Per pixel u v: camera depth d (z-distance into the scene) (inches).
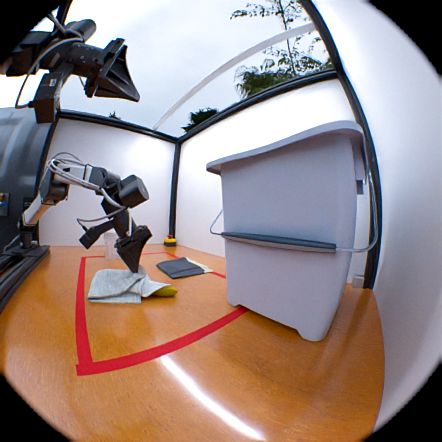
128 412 2.32
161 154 46.09
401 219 6.54
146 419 2.26
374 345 4.63
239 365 6.34
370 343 5.01
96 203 33.51
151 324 9.61
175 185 49.03
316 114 19.13
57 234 25.98
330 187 7.01
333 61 11.60
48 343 3.72
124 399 2.97
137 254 14.63
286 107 22.95
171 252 35.77
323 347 6.57
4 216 15.48
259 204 10.85
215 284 18.74
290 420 2.22
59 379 2.00
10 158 15.40
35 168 23.51
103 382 3.45
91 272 16.92
